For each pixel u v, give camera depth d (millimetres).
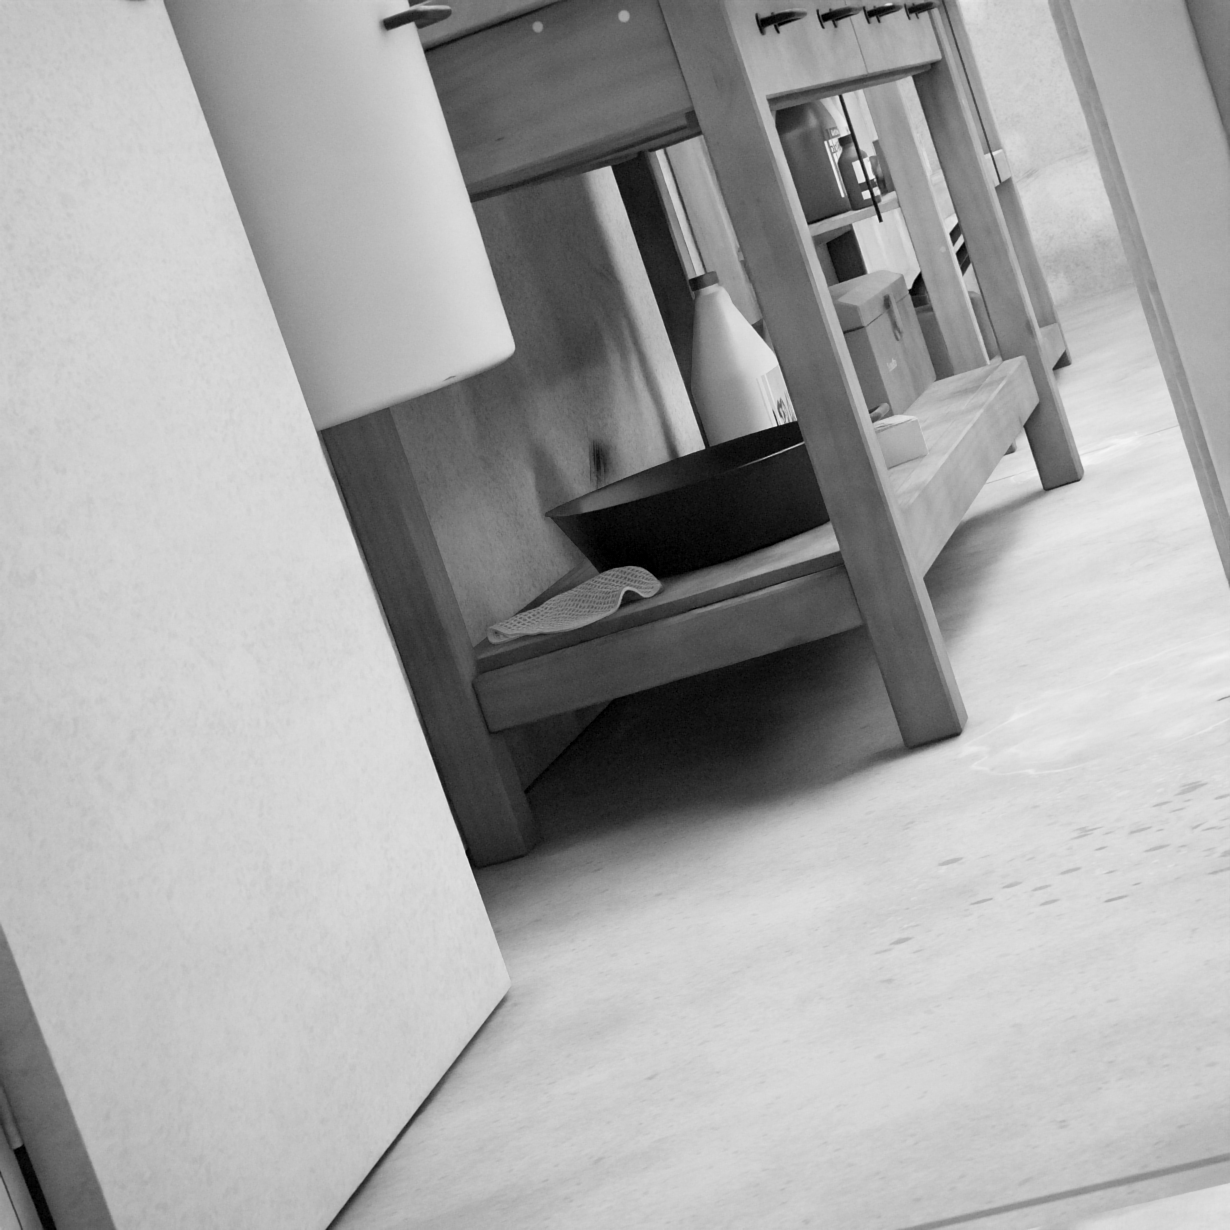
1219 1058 1871
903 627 3069
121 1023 1911
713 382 3838
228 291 2463
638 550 3368
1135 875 2346
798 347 3029
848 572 3072
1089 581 3727
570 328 4396
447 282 2681
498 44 3041
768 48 3182
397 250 2645
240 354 2448
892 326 4450
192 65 2584
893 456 3707
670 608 3173
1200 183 1381
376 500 3167
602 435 4397
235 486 2355
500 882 3133
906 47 4199
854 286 4447
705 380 3842
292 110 2599
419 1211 2114
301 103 2602
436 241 2677
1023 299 4598
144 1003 1950
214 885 2105
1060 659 3300
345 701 2450
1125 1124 1813
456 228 2706
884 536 3053
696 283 3884
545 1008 2555
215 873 2112
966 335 5249
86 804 1952
